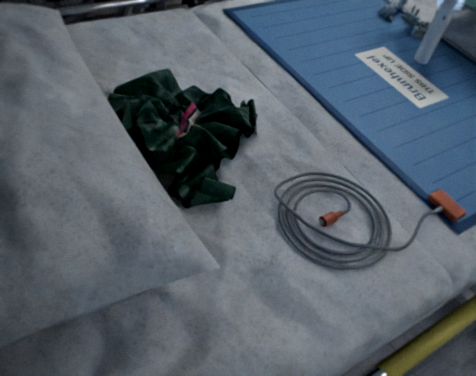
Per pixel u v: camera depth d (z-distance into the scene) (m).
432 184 0.837
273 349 0.587
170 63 0.951
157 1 1.115
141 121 0.735
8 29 0.705
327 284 0.664
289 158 0.826
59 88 0.628
